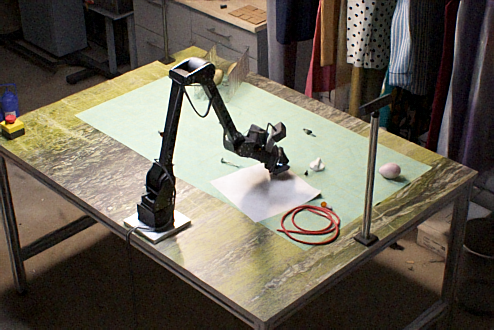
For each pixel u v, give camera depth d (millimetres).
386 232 3025
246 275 2835
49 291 4063
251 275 2835
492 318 3901
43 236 4044
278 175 3323
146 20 5040
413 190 3238
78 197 3211
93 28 5979
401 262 4232
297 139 3544
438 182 3282
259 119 3681
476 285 3823
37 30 5971
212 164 3390
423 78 3816
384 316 3914
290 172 3340
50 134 3585
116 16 5207
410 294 4037
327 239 2993
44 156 3444
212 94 2982
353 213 3117
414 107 4042
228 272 2848
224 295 2757
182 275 2919
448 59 3639
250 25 4396
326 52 4058
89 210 3230
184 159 3421
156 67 4093
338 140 3536
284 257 2912
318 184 3272
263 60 4519
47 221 4519
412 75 3719
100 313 3937
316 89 4259
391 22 3882
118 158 3430
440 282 4107
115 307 3970
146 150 3477
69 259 4259
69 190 3246
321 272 2847
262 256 2917
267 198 3196
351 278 4133
